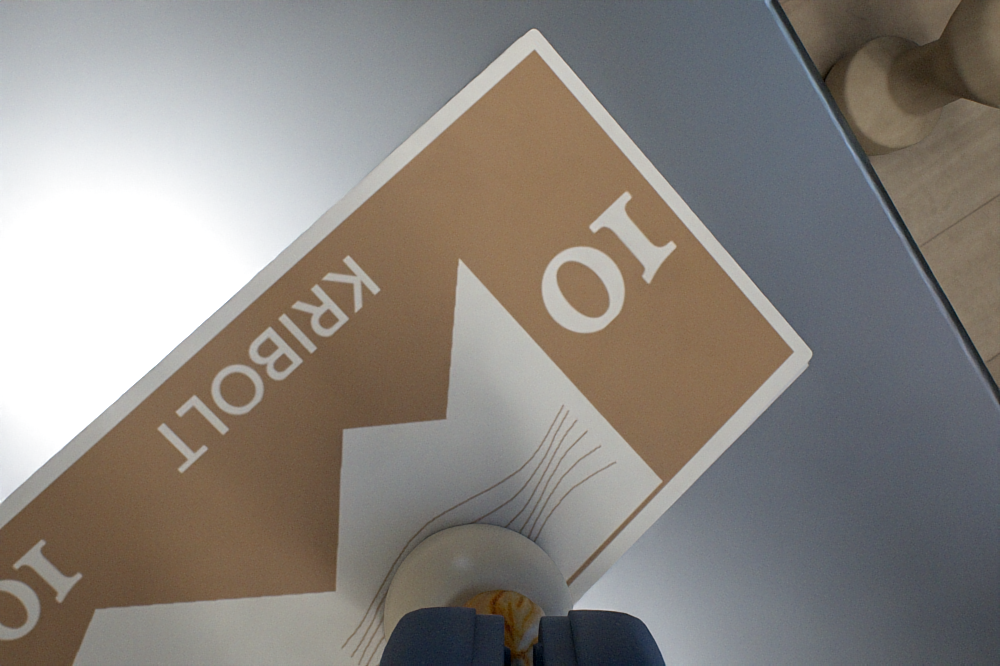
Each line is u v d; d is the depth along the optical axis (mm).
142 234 133
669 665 149
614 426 142
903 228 160
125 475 127
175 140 134
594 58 148
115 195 132
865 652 156
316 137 138
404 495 136
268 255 137
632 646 97
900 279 159
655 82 150
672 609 149
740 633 152
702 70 151
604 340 142
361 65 140
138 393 127
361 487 134
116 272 132
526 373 139
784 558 154
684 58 151
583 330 141
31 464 130
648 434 143
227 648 130
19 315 129
